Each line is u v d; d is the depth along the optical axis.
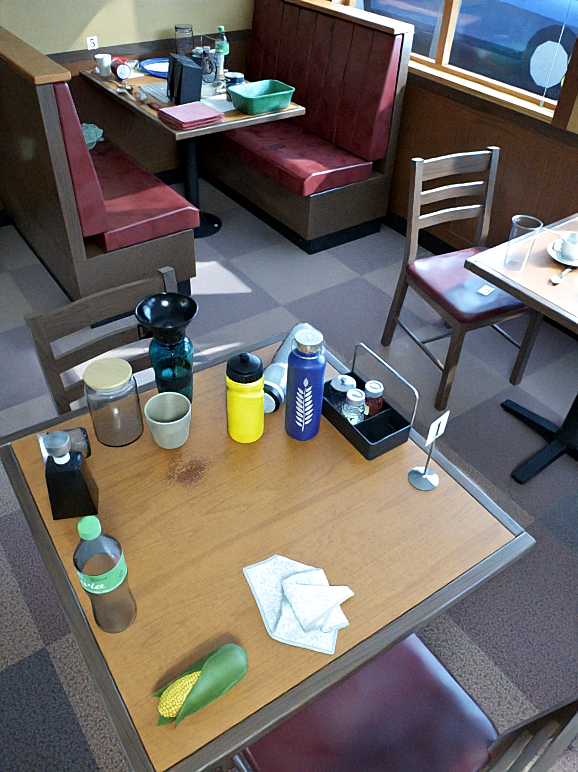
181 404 1.228
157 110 2.733
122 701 0.868
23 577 1.823
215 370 1.417
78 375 2.511
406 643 1.244
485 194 2.386
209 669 0.846
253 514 1.121
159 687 0.885
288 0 3.270
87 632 0.942
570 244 1.796
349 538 1.089
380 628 0.965
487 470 2.207
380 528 1.107
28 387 2.446
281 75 3.502
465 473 2.193
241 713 0.862
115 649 0.924
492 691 1.623
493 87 2.780
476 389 2.535
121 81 3.059
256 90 2.846
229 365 1.150
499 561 1.063
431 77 2.940
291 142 3.306
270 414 1.316
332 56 3.144
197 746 0.828
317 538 1.087
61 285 2.939
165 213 2.632
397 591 1.014
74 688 1.590
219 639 0.942
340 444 1.258
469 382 2.567
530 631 1.753
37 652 1.656
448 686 1.183
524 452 2.279
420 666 1.209
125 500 1.133
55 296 2.929
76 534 1.074
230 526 1.099
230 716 0.859
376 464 1.221
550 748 0.766
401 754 1.088
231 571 1.032
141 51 3.325
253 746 1.092
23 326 2.744
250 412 1.188
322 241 3.298
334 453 1.239
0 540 1.915
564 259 1.849
